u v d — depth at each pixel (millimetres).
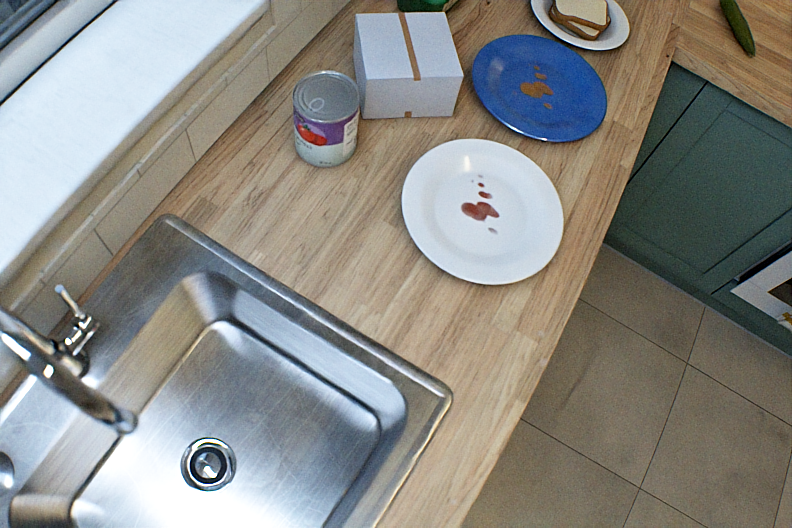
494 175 905
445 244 840
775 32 1102
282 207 883
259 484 855
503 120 934
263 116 962
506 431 729
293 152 929
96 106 724
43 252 704
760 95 1019
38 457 705
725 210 1352
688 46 1067
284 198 890
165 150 822
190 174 910
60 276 747
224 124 934
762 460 1519
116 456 870
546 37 1060
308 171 912
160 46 772
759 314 1531
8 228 642
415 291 821
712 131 1209
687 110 1205
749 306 1535
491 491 1515
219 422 899
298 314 803
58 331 790
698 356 1680
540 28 1071
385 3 1094
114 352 775
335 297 817
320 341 794
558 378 1661
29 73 749
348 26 1062
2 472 686
